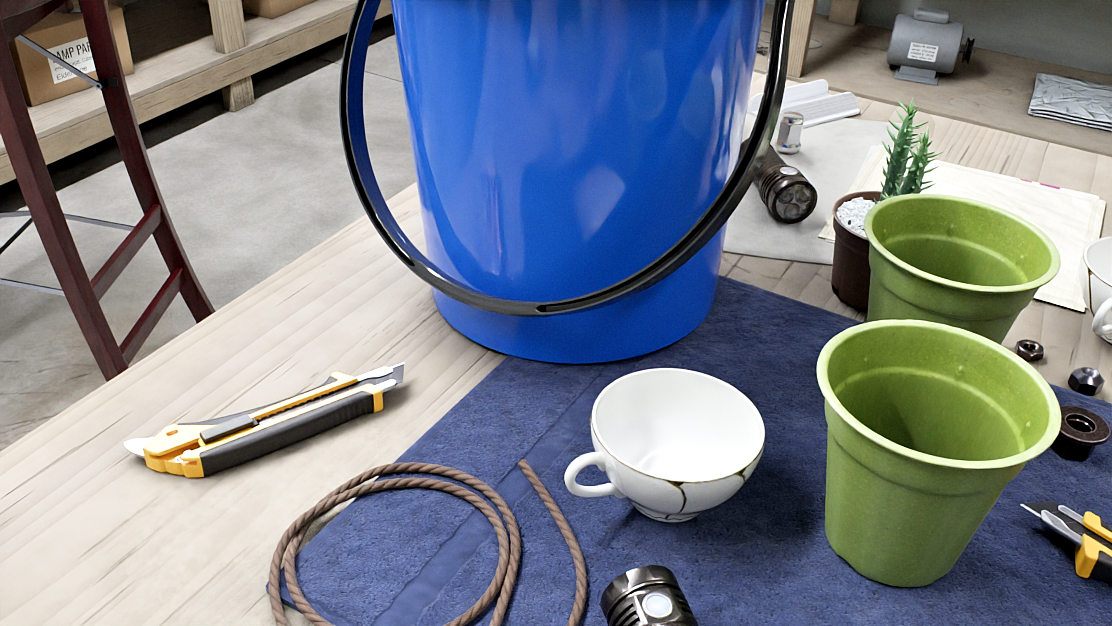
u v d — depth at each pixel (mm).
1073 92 2911
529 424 657
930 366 577
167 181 2694
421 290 785
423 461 625
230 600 541
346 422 659
